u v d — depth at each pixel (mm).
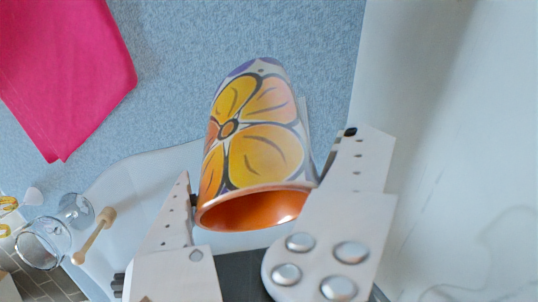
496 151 115
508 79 103
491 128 115
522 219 111
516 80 100
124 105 160
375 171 53
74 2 118
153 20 122
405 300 210
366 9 169
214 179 72
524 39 93
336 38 113
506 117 107
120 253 277
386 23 157
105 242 268
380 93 181
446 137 140
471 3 108
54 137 183
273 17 112
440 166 148
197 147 172
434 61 133
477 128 121
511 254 120
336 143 67
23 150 199
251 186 61
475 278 142
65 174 211
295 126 61
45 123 175
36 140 188
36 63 145
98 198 225
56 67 145
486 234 130
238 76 68
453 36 120
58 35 132
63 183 219
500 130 111
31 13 126
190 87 144
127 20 124
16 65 147
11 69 150
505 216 118
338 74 123
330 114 139
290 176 57
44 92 158
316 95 133
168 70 140
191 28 122
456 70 123
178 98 151
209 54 130
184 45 129
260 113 62
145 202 219
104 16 120
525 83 97
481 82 114
